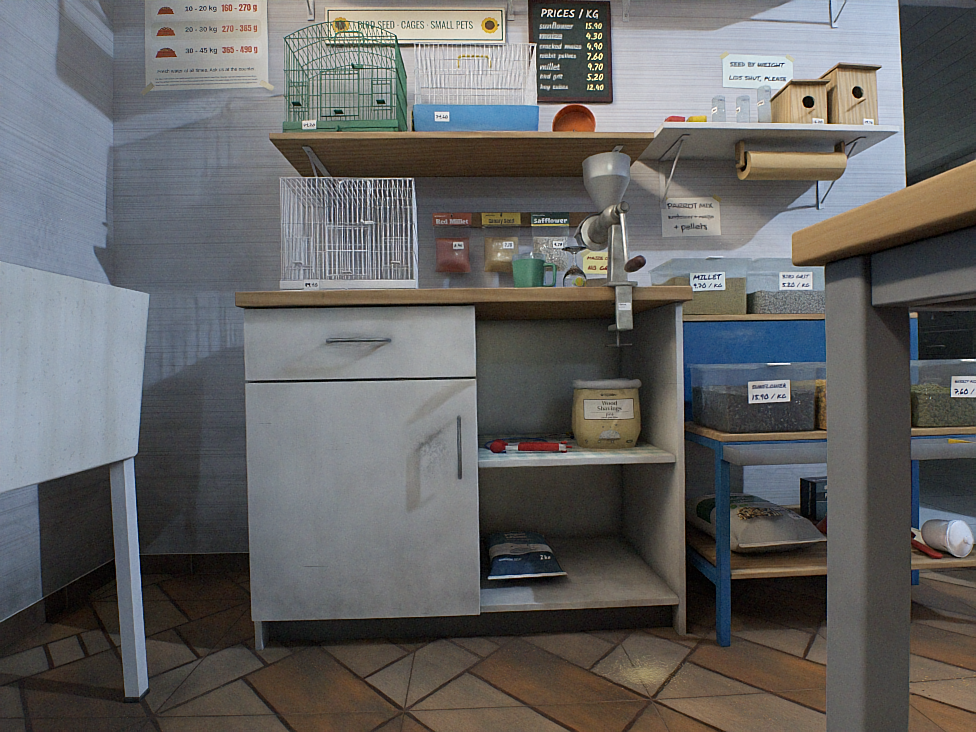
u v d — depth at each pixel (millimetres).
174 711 986
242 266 1671
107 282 1626
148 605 1438
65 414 820
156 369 1662
